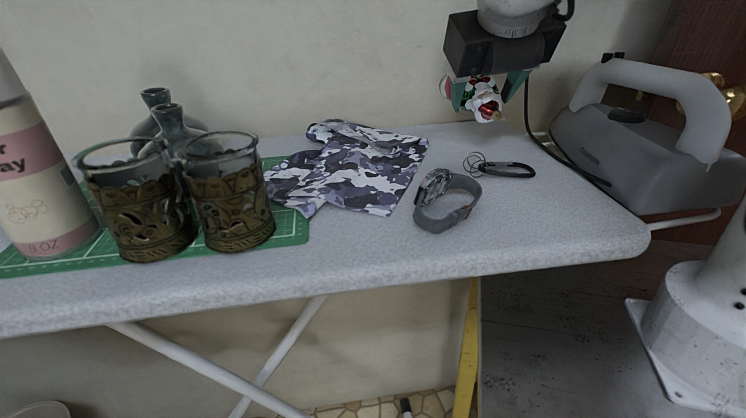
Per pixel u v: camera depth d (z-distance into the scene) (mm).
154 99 484
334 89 644
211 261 358
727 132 377
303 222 405
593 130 502
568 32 651
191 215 386
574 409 348
